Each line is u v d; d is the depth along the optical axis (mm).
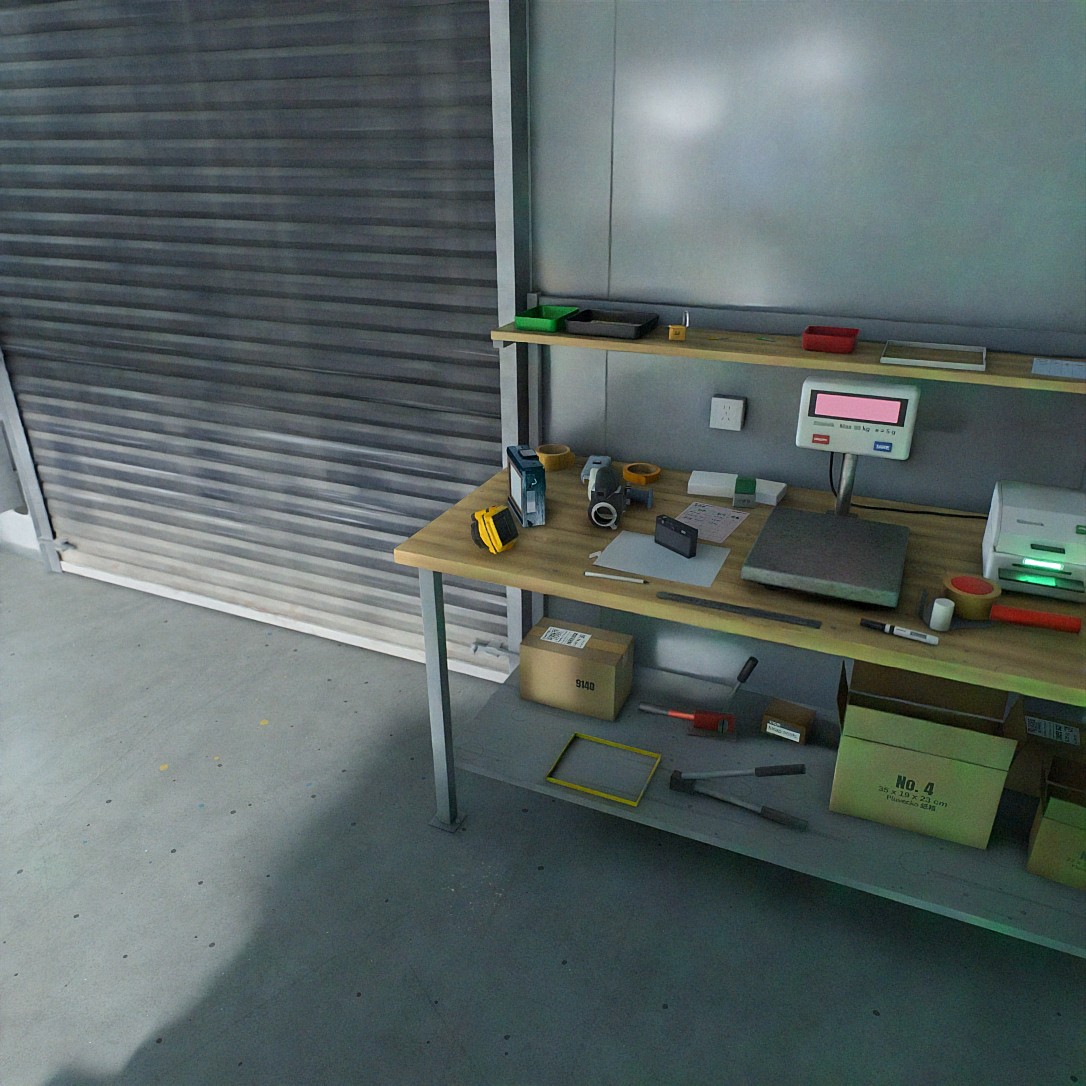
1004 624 1668
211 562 3359
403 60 2256
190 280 2843
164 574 3524
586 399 2486
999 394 2041
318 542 3088
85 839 2344
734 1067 1760
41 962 1998
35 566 3819
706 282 2216
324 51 2341
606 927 2071
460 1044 1810
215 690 2961
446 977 1953
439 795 2343
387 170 2411
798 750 2341
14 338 3328
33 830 2376
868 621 1656
